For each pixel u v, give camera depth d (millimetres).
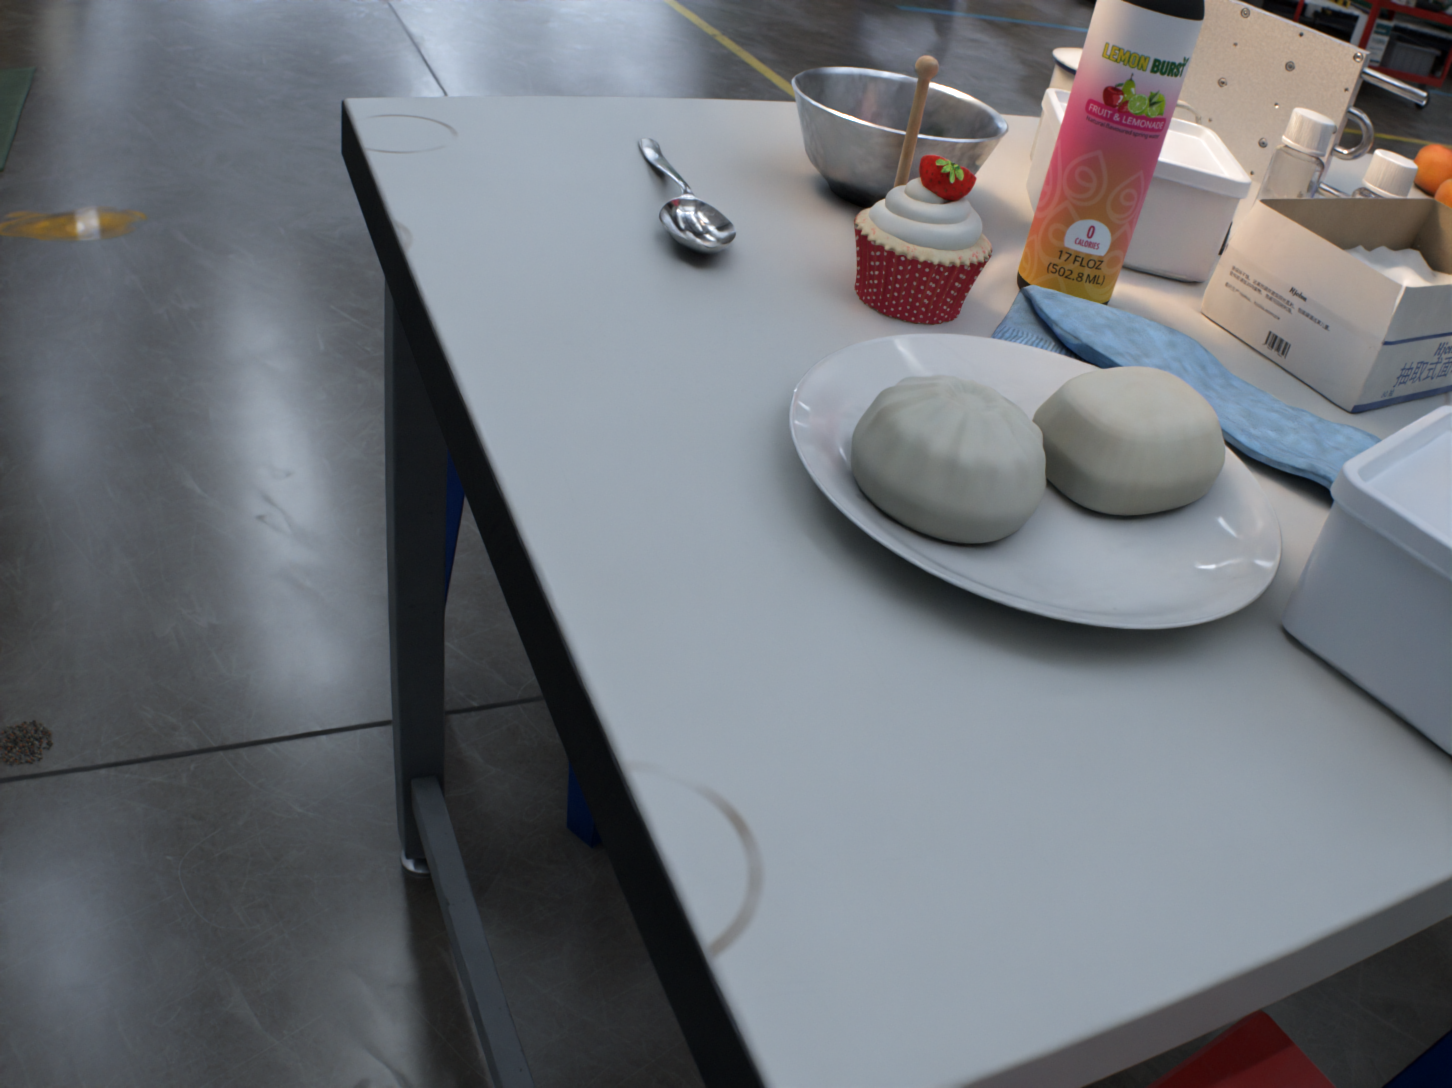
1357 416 600
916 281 570
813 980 288
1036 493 428
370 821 1199
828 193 715
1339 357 596
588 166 691
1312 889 334
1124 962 305
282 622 1403
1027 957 303
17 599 1352
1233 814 355
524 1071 860
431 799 1049
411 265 557
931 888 317
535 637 404
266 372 1828
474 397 472
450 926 963
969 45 4439
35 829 1108
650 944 329
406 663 977
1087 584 424
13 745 1183
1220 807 356
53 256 2038
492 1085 997
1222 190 657
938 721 368
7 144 2420
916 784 346
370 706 1323
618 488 438
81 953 1015
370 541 1547
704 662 373
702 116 799
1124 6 532
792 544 428
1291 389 610
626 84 3288
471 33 3519
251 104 2785
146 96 2759
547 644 390
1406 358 595
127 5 3420
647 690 359
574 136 729
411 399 826
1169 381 470
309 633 1396
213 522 1525
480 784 1263
